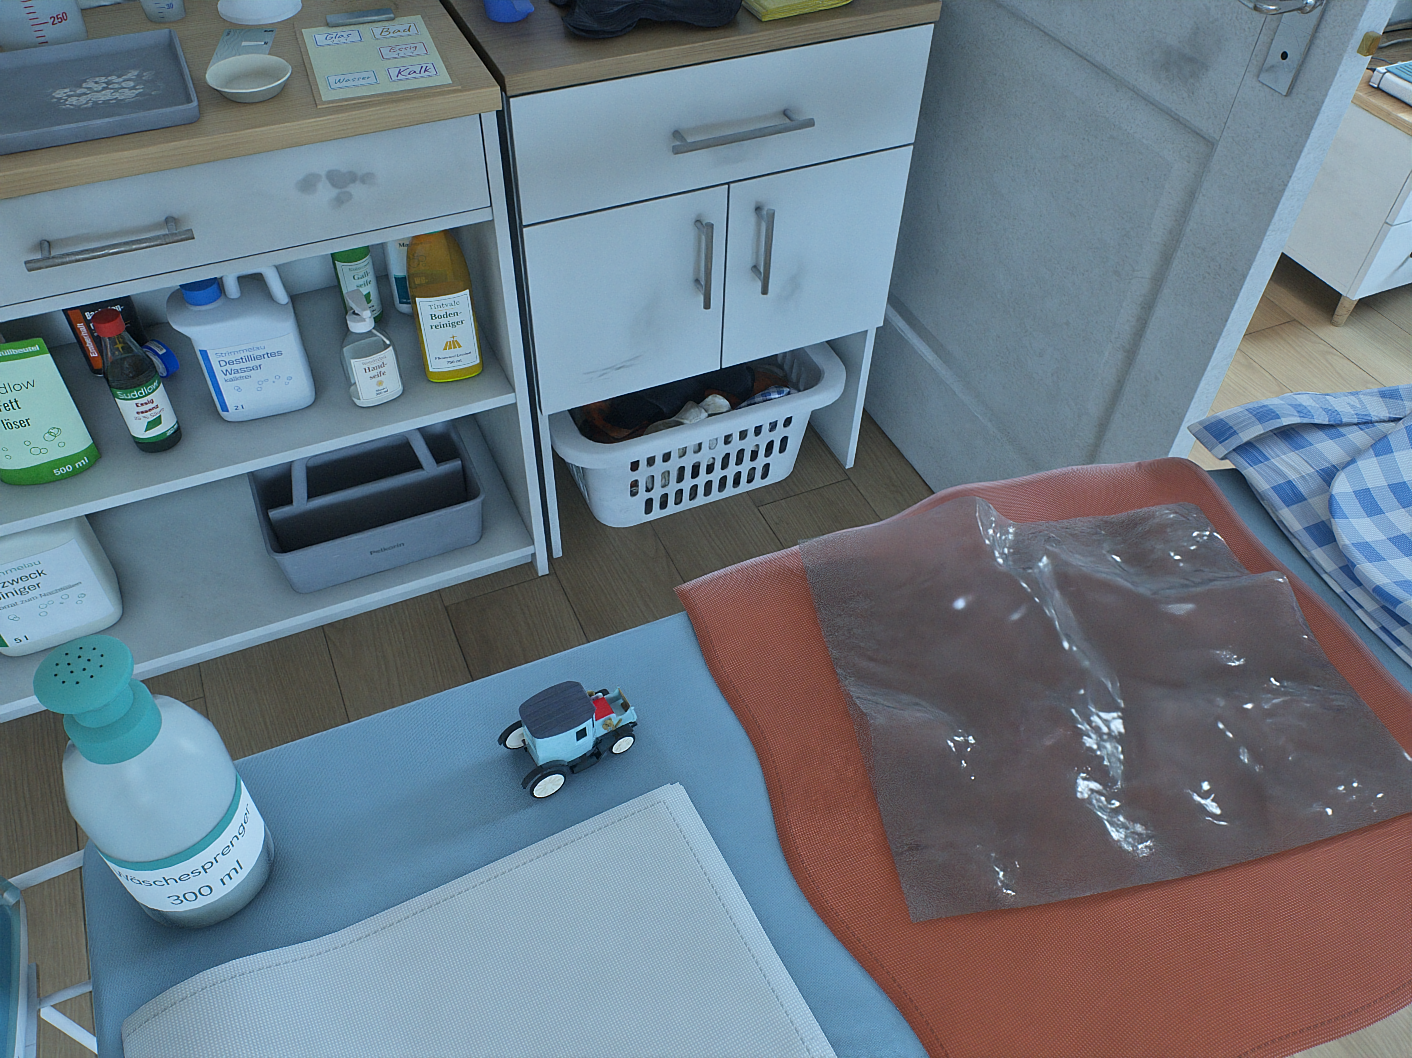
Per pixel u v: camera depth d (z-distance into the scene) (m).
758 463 2.013
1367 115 2.178
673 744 0.648
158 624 1.734
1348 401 0.855
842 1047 0.535
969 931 0.575
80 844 1.564
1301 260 2.408
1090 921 0.580
